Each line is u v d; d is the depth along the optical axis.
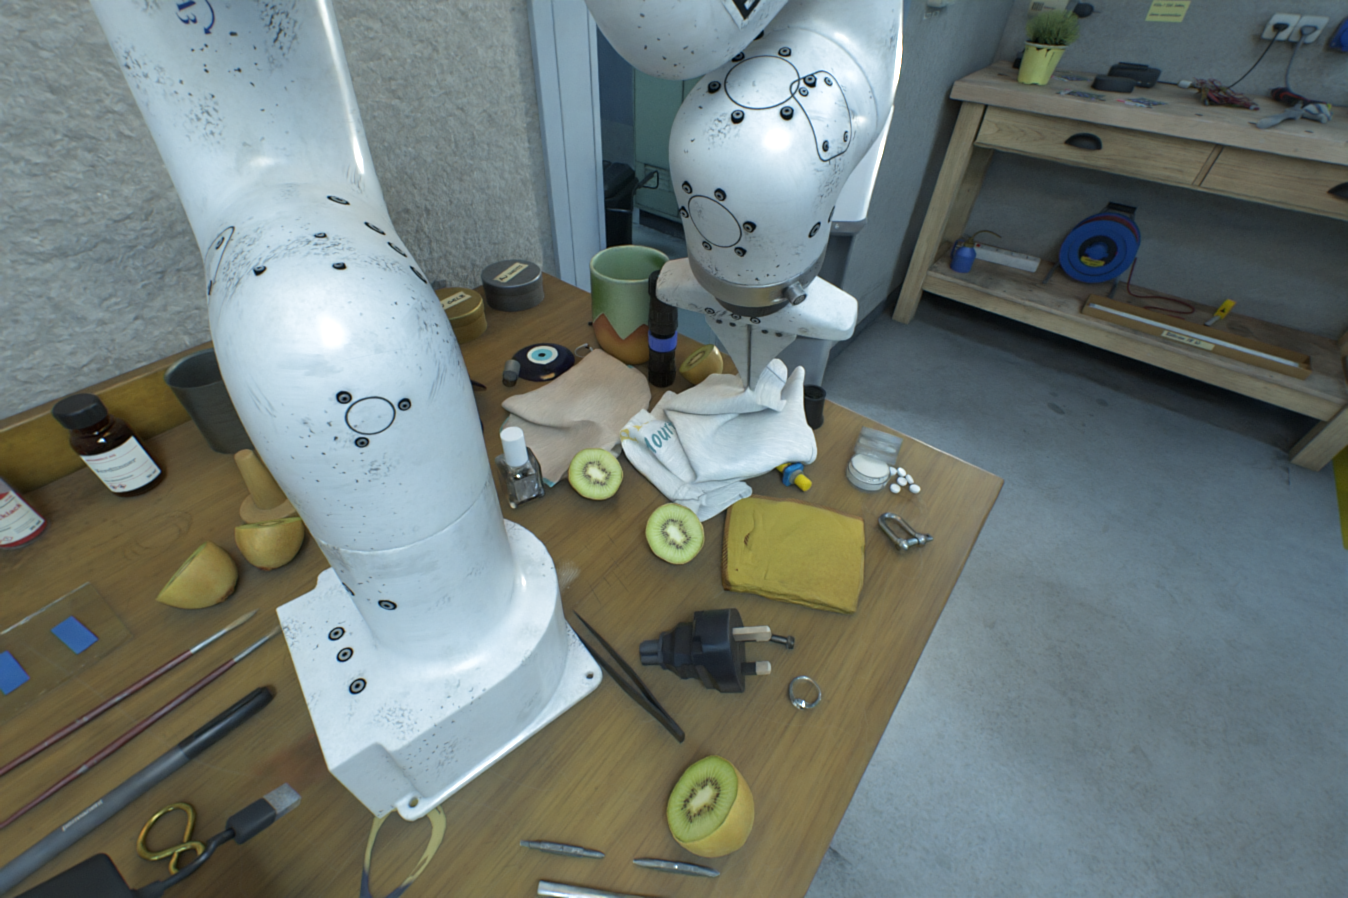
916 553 0.455
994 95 1.827
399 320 0.191
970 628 1.393
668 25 0.186
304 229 0.204
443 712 0.281
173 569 0.425
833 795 0.327
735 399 0.494
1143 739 1.211
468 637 0.294
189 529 0.453
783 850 0.307
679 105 2.612
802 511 0.471
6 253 0.421
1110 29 1.976
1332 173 1.509
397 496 0.218
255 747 0.337
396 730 0.275
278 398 0.180
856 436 0.557
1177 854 1.061
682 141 0.243
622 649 0.388
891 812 1.099
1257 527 1.657
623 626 0.401
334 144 0.253
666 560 0.424
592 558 0.443
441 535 0.243
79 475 0.492
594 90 0.763
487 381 0.606
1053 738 1.208
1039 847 1.063
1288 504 1.728
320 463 0.196
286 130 0.239
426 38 0.583
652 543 0.426
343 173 0.257
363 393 0.185
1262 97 1.811
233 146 0.233
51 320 0.456
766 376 0.508
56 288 0.450
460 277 0.738
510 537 0.361
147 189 0.467
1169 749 1.198
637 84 2.694
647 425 0.509
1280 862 1.056
